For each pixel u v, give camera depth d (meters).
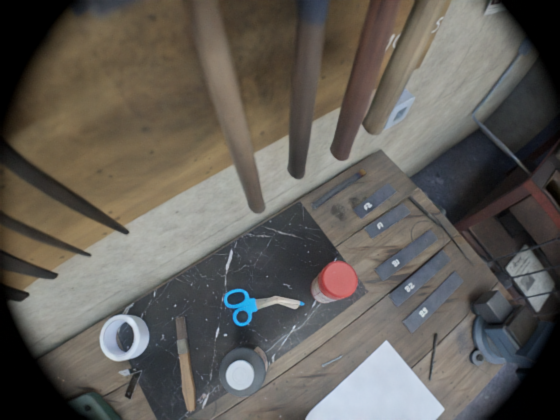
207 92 0.260
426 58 0.507
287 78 0.311
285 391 0.536
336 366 0.556
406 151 1.072
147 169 0.296
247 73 0.270
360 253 0.660
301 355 0.566
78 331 0.584
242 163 0.220
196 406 0.518
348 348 0.572
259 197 0.286
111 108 0.211
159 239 0.475
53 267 0.321
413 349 0.568
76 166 0.232
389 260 0.647
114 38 0.169
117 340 0.571
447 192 1.712
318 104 0.394
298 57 0.179
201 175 0.367
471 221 1.251
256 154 0.439
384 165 0.767
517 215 1.000
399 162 1.163
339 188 0.715
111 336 0.557
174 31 0.192
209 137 0.315
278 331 0.585
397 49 0.255
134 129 0.243
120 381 0.534
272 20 0.234
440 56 0.536
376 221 0.689
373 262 0.651
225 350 0.568
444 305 0.606
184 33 0.198
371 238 0.676
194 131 0.293
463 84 0.798
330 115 0.477
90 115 0.204
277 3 0.221
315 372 0.552
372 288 0.625
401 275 0.637
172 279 0.631
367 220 0.697
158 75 0.214
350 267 0.447
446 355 0.559
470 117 1.352
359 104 0.259
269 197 0.619
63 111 0.185
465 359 0.553
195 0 0.103
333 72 0.351
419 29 0.222
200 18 0.111
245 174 0.236
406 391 0.530
